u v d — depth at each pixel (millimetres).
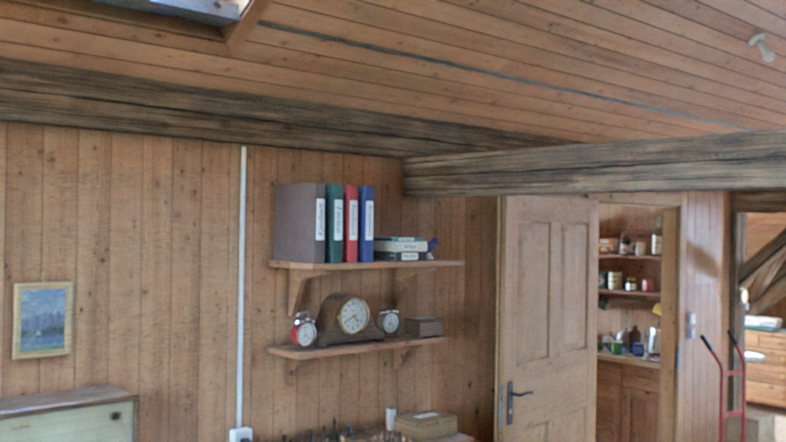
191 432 2848
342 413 3322
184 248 2822
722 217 5681
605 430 5814
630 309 6275
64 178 2536
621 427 5706
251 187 3009
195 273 2853
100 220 2617
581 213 4326
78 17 2320
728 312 5762
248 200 3000
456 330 3793
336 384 3298
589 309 4416
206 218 2881
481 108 3674
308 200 2886
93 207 2600
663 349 5307
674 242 5258
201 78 2778
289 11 2634
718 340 5658
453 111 3607
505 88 3590
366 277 3404
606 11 3321
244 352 2995
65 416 2319
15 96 2390
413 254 3236
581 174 2829
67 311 2530
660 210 6092
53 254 2515
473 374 3879
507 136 3967
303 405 3185
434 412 3373
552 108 3930
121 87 2614
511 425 3777
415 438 3190
